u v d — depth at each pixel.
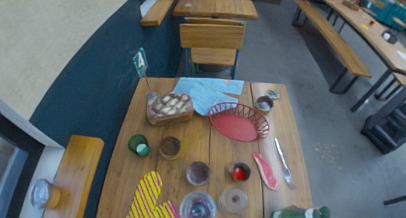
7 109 0.237
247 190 0.490
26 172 0.317
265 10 3.125
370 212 0.979
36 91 0.294
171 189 0.489
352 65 1.406
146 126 0.619
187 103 0.574
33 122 0.289
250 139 0.592
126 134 0.597
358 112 1.608
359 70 1.367
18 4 0.202
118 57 0.671
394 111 1.025
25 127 0.305
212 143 0.585
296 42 2.400
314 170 1.242
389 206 0.975
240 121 0.636
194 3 1.353
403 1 3.214
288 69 1.983
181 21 1.966
